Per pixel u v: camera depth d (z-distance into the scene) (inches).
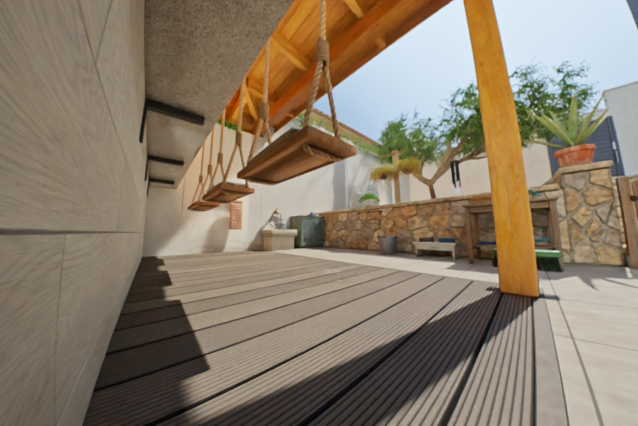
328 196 183.86
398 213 111.10
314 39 83.43
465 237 85.83
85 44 7.45
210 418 11.83
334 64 79.93
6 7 3.30
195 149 54.08
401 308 30.09
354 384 15.17
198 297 35.22
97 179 11.78
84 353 11.27
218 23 20.87
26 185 5.04
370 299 34.26
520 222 34.50
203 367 16.71
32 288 5.65
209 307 30.57
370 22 64.65
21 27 3.88
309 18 75.69
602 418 10.34
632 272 45.88
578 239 61.16
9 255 4.53
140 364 16.71
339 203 193.37
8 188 4.33
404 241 107.41
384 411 12.45
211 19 20.41
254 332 23.02
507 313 26.84
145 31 21.22
